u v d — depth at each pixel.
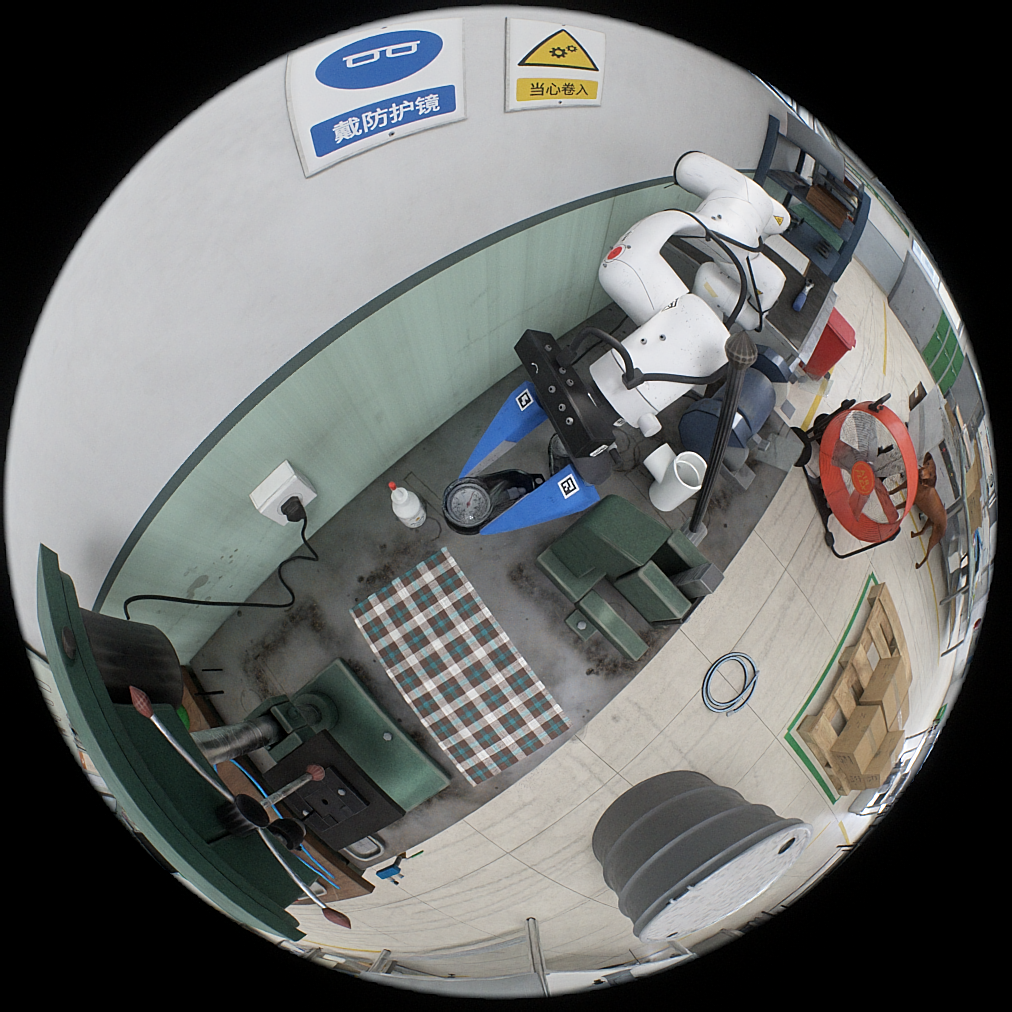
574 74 0.250
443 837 1.232
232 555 0.627
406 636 0.749
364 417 0.663
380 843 0.599
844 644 1.435
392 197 0.349
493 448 0.467
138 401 0.281
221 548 0.586
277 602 0.764
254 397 0.439
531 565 0.794
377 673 0.727
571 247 0.673
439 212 0.415
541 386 0.336
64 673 0.081
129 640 0.250
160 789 0.126
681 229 0.317
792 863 0.390
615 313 0.991
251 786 0.579
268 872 0.161
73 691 0.080
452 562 0.793
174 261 0.207
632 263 0.321
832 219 0.687
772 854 0.472
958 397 1.605
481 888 1.125
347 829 0.419
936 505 1.120
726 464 0.739
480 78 0.226
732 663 1.455
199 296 0.268
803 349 0.782
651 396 0.339
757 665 1.445
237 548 0.627
